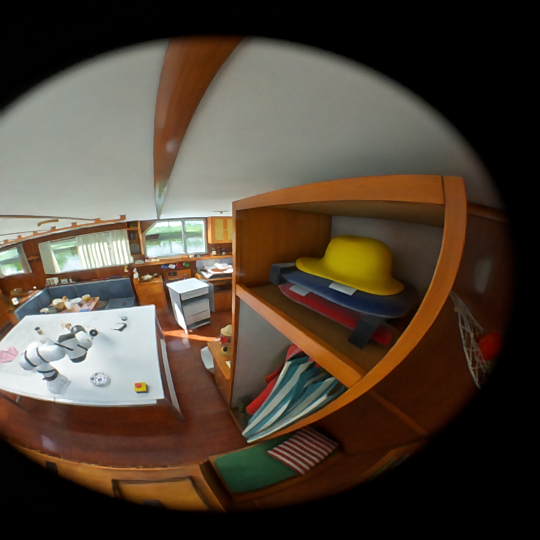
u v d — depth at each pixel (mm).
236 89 62
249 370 803
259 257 530
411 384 225
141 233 2650
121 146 163
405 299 217
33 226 710
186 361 1813
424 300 85
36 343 557
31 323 1149
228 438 763
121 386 715
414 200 76
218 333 2409
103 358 936
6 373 405
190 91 62
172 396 1108
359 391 135
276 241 529
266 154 236
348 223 511
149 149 195
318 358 229
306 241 573
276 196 271
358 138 109
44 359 470
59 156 126
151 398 663
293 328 293
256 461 361
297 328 286
